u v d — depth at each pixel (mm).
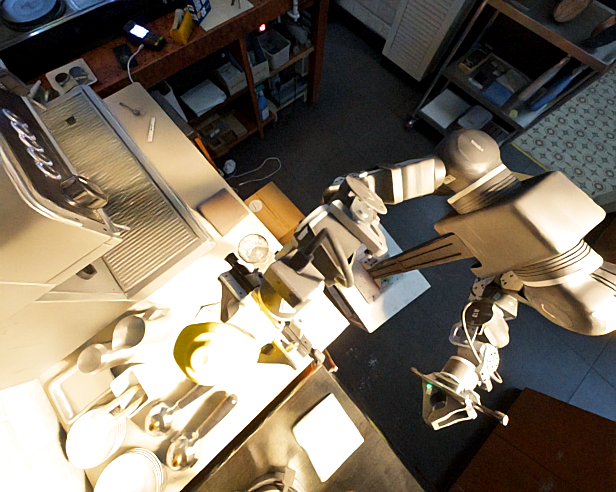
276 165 1746
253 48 1359
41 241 266
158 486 473
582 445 910
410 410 1297
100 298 442
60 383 547
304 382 540
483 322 461
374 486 485
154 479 473
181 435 513
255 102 1486
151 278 522
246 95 1481
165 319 560
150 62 929
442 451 1245
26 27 847
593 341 1424
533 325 1444
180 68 1016
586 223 297
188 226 563
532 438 1044
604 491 782
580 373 1370
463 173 354
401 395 1318
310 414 509
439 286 1504
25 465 440
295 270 152
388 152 1801
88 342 576
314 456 491
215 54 1098
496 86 1337
